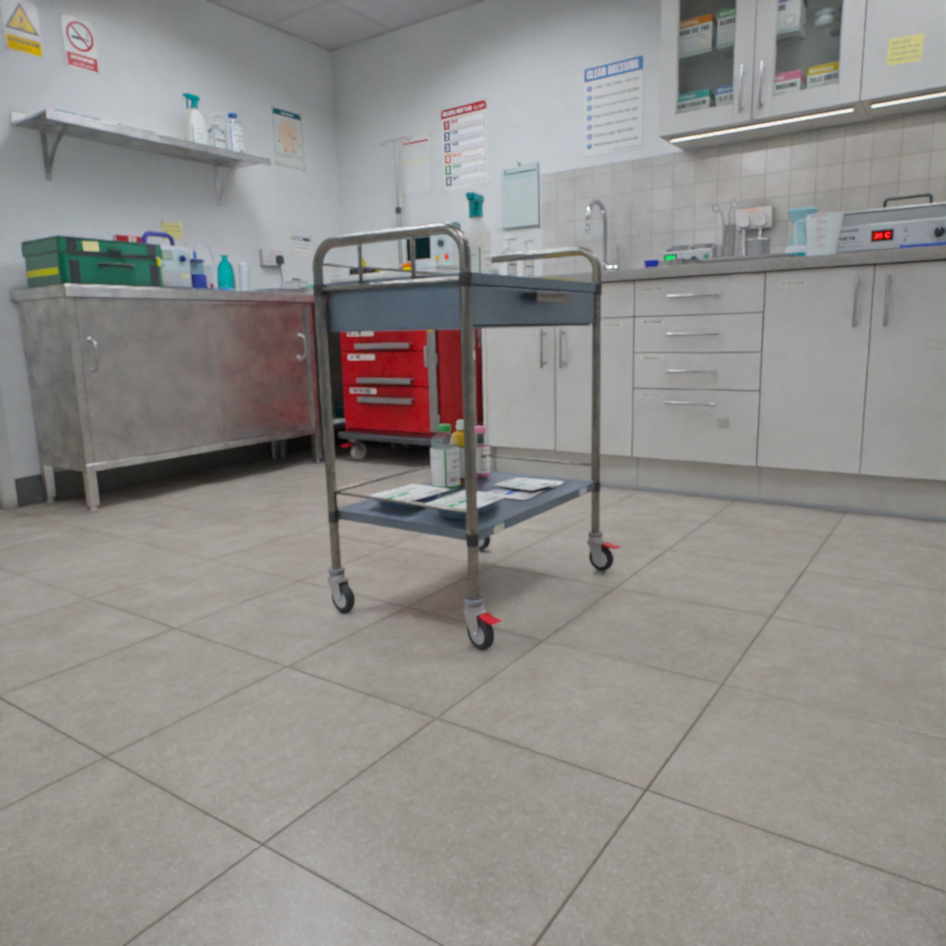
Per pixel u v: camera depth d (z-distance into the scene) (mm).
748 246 2977
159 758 1214
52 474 3162
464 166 3957
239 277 3648
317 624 1761
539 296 1644
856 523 2519
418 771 1158
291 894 909
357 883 925
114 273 2989
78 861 978
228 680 1485
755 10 2771
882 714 1290
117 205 3367
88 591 2039
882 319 2472
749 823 1017
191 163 3657
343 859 968
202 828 1037
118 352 3001
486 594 1932
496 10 3702
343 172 4443
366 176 4349
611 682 1433
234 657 1591
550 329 3184
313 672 1510
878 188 2899
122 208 3388
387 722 1307
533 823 1029
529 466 3438
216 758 1209
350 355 3871
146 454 3159
